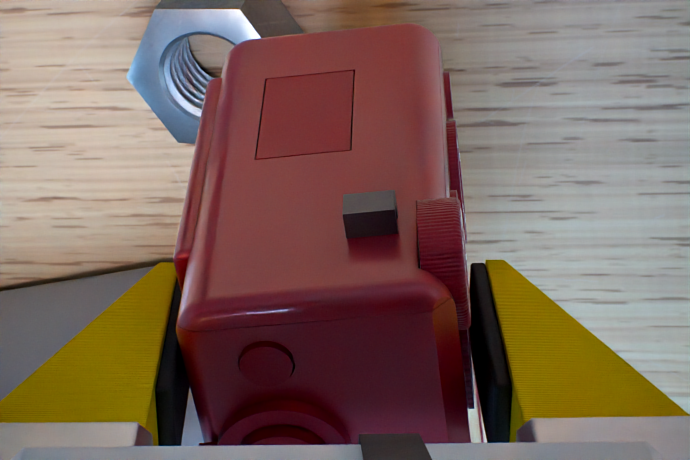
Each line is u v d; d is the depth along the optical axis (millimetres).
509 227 324
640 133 304
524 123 309
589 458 139
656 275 322
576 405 167
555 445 141
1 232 356
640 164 308
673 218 313
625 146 307
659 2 288
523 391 169
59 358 177
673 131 302
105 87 327
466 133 313
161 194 340
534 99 305
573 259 324
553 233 322
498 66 303
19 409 166
